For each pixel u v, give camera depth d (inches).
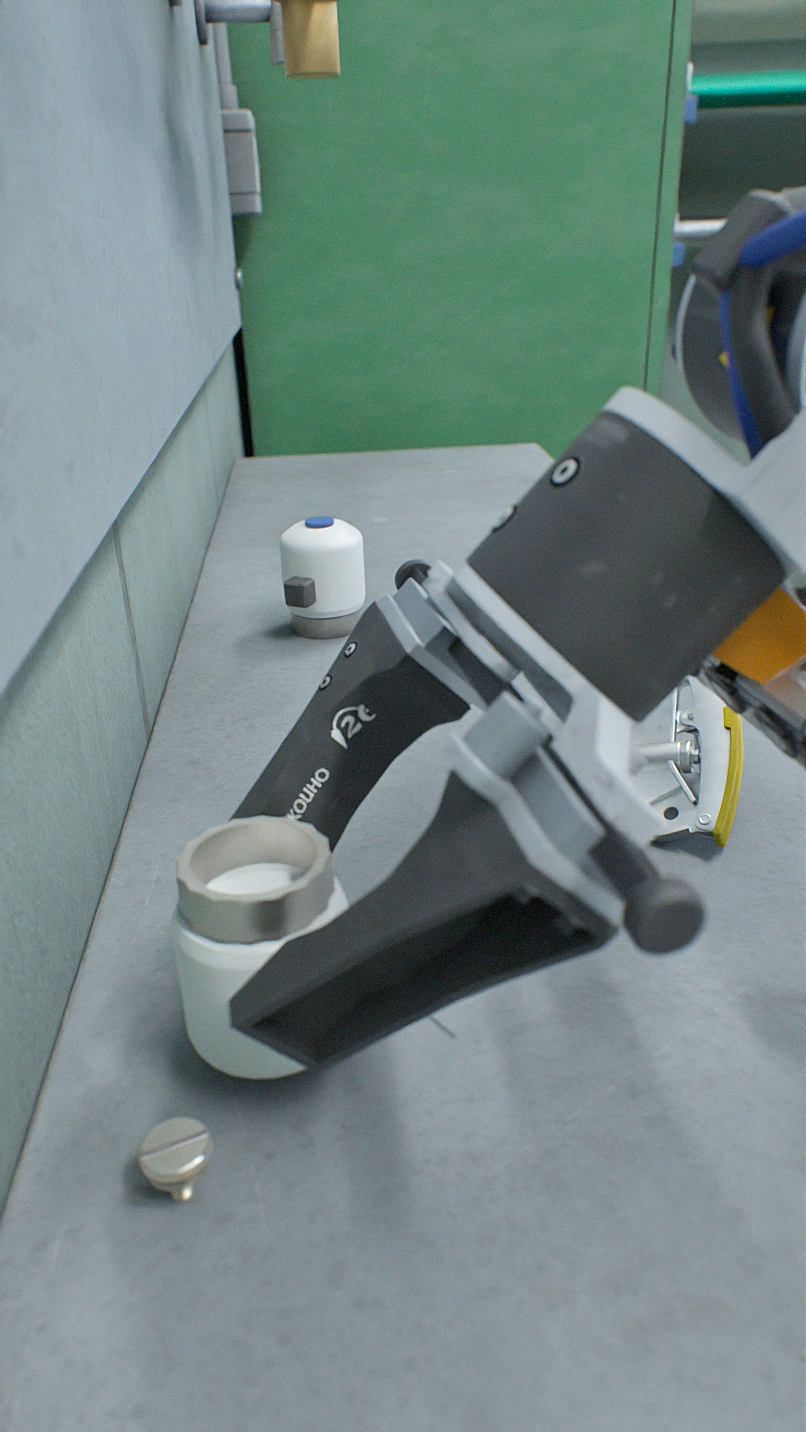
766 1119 9.84
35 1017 10.60
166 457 22.03
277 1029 8.93
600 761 7.48
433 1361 7.89
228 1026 9.73
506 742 7.49
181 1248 8.82
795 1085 10.21
